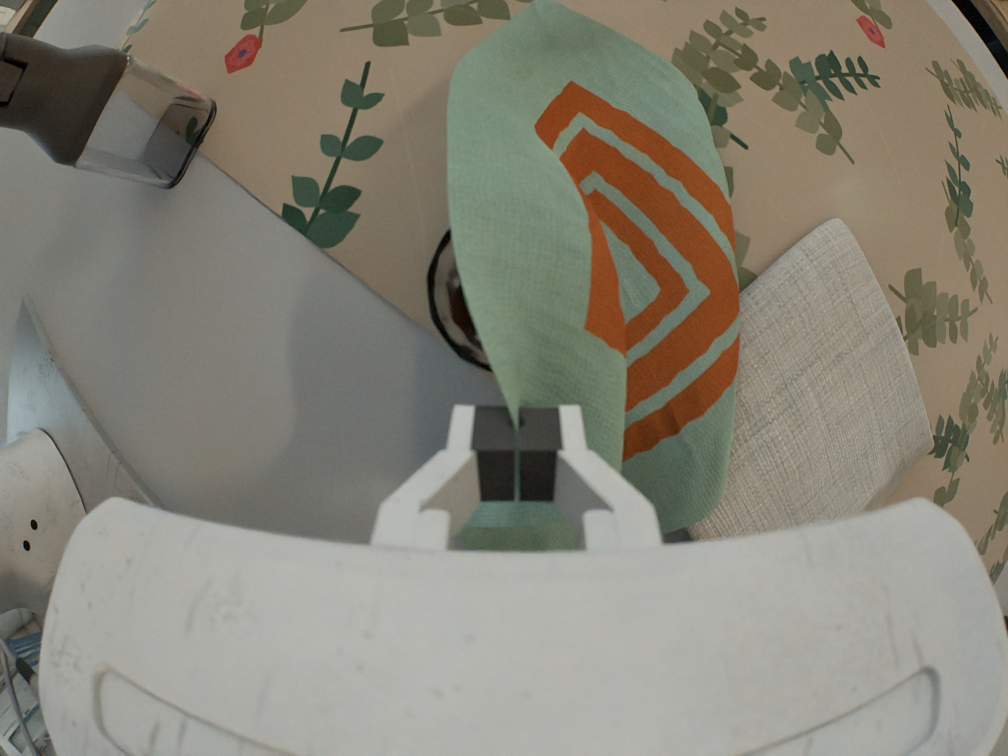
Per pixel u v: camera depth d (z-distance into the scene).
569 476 0.094
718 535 0.206
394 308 0.208
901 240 0.193
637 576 0.061
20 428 0.218
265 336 0.211
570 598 0.059
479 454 0.097
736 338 0.176
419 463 0.218
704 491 0.188
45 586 0.152
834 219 0.188
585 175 0.195
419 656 0.051
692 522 0.195
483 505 0.179
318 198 0.200
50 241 0.205
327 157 0.197
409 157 0.197
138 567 0.055
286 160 0.197
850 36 0.173
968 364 0.201
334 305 0.208
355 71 0.190
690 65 0.186
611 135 0.191
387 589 0.060
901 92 0.176
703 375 0.179
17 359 0.209
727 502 0.204
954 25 0.148
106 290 0.209
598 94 0.188
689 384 0.181
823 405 0.197
